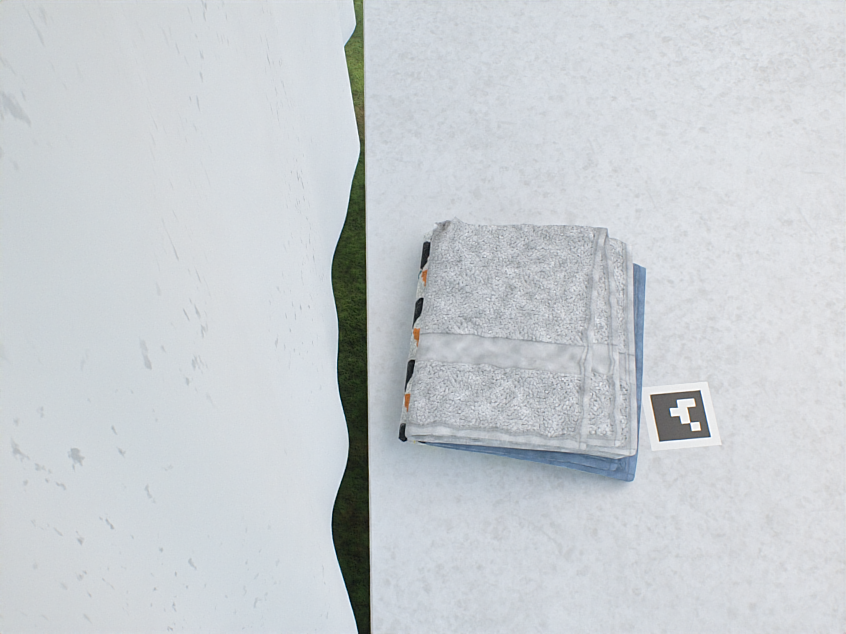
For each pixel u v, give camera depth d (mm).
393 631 652
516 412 673
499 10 889
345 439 694
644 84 846
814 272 759
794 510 678
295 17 586
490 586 663
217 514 315
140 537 269
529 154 818
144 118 239
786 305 748
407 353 742
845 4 877
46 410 203
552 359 690
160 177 243
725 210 787
